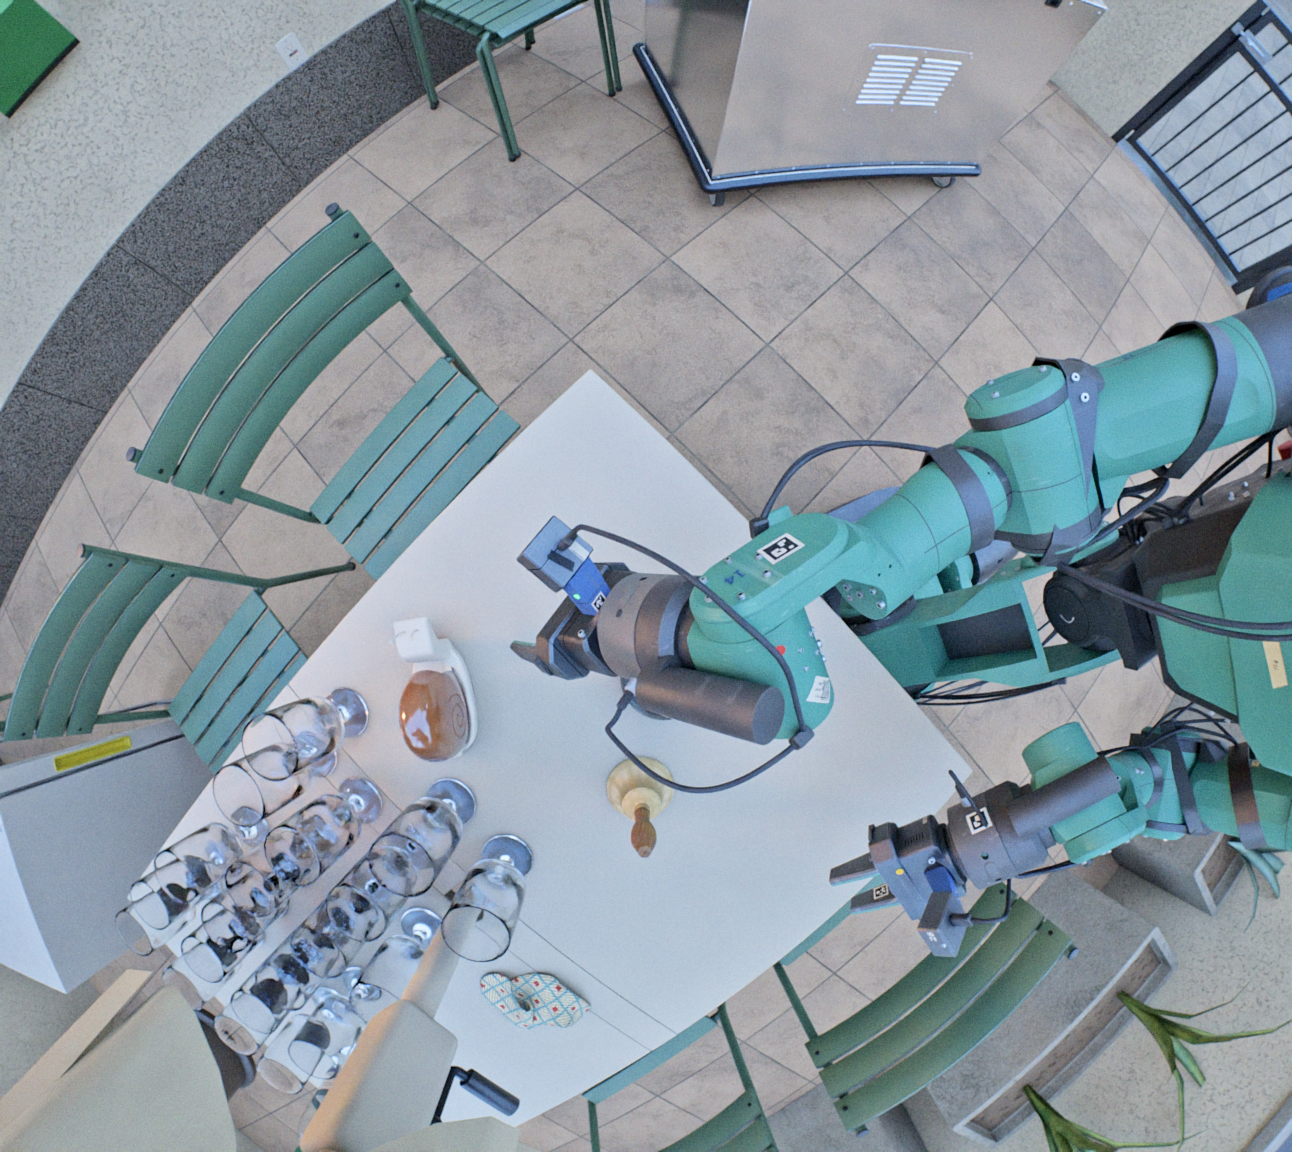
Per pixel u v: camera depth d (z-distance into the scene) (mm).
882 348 1371
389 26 1076
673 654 338
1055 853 1313
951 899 334
